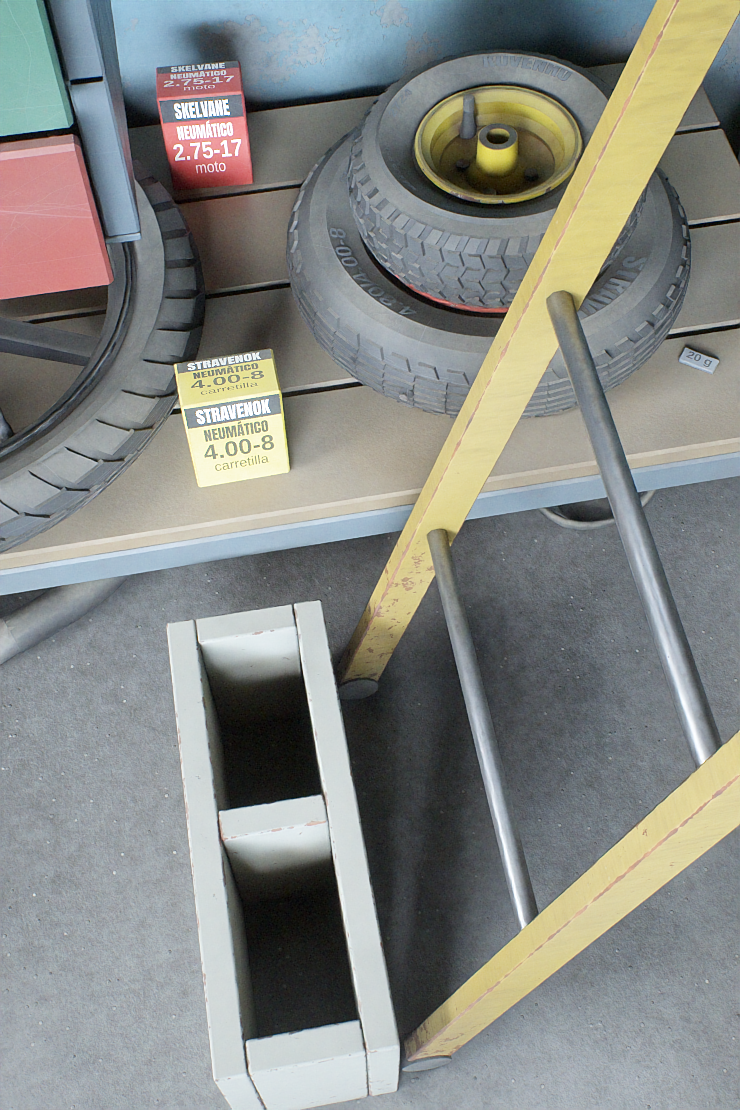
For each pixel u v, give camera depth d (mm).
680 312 1306
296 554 1424
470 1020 1020
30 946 1209
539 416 1216
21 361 1280
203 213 1382
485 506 1238
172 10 1377
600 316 1177
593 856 1248
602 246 833
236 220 1376
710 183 1398
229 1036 985
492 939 1209
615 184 789
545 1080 1146
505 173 1184
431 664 1354
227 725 1312
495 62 1219
